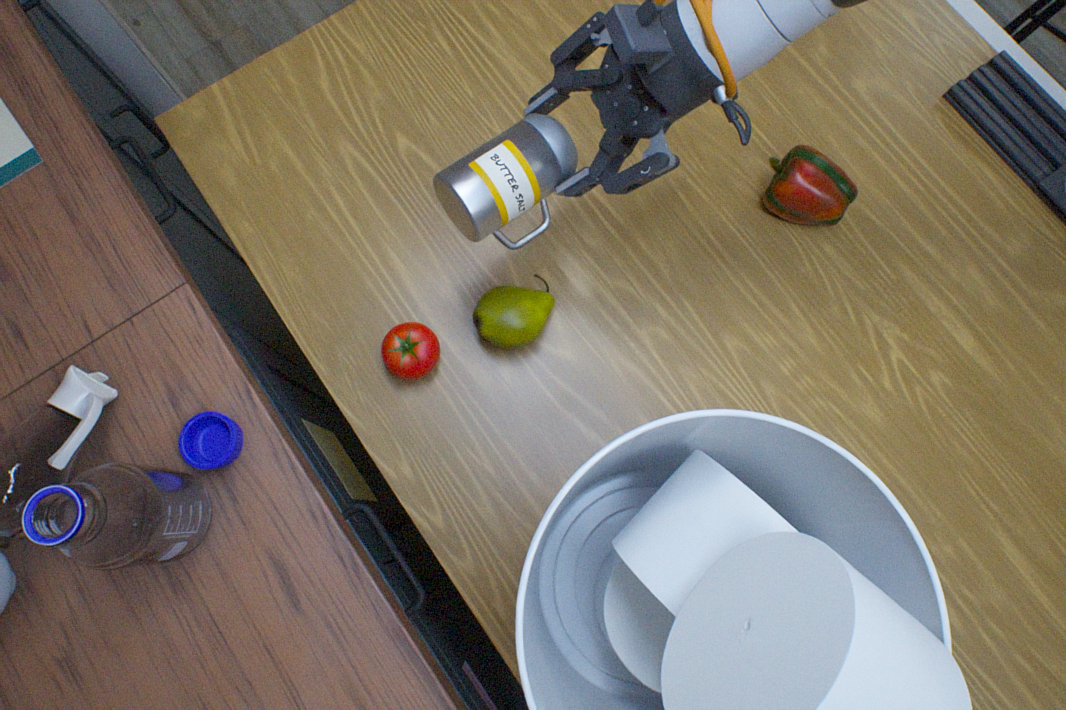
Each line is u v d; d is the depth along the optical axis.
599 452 0.434
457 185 0.573
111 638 0.658
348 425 1.401
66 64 1.042
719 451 0.570
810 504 0.539
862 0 0.458
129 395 0.714
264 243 0.788
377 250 0.786
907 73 0.847
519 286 0.777
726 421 0.471
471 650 1.070
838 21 0.864
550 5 0.867
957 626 0.693
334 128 0.824
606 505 0.715
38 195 0.768
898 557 0.452
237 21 1.880
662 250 0.788
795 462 0.503
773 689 0.359
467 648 1.052
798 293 0.777
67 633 0.658
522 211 0.609
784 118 0.830
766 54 0.496
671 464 0.673
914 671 0.358
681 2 0.502
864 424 0.742
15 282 0.743
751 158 0.817
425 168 0.811
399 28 0.858
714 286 0.778
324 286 0.776
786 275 0.782
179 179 1.408
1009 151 0.803
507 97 0.835
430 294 0.774
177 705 0.644
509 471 0.728
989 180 0.812
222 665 0.652
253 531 0.682
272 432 0.706
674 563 0.486
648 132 0.553
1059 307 0.775
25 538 0.679
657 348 0.761
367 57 0.847
